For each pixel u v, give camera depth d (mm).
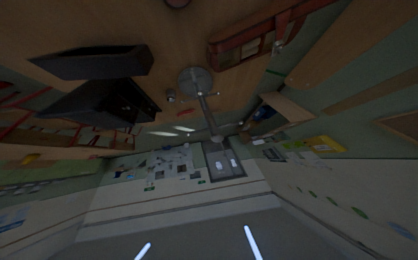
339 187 976
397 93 544
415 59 475
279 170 1883
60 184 2436
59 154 961
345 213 1000
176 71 284
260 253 1317
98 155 1286
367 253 894
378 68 574
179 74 295
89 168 2753
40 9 147
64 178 2290
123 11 163
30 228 1917
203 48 239
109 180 3233
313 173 1203
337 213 1078
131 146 1145
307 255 1194
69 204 2471
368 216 833
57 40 182
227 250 1445
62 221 2292
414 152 551
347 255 1113
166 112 487
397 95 546
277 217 1928
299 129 1193
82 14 159
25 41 176
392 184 660
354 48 270
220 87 383
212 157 3582
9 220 1763
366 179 772
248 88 420
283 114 1036
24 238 1830
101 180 3271
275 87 1259
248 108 1721
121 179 3200
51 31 170
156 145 3166
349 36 267
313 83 388
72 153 1005
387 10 212
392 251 762
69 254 1975
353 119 736
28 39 174
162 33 198
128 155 3776
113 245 1999
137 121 368
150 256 1584
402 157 592
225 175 3130
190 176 2965
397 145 595
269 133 1403
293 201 1773
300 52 834
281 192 2073
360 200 850
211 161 3490
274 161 1926
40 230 2006
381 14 219
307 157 1208
